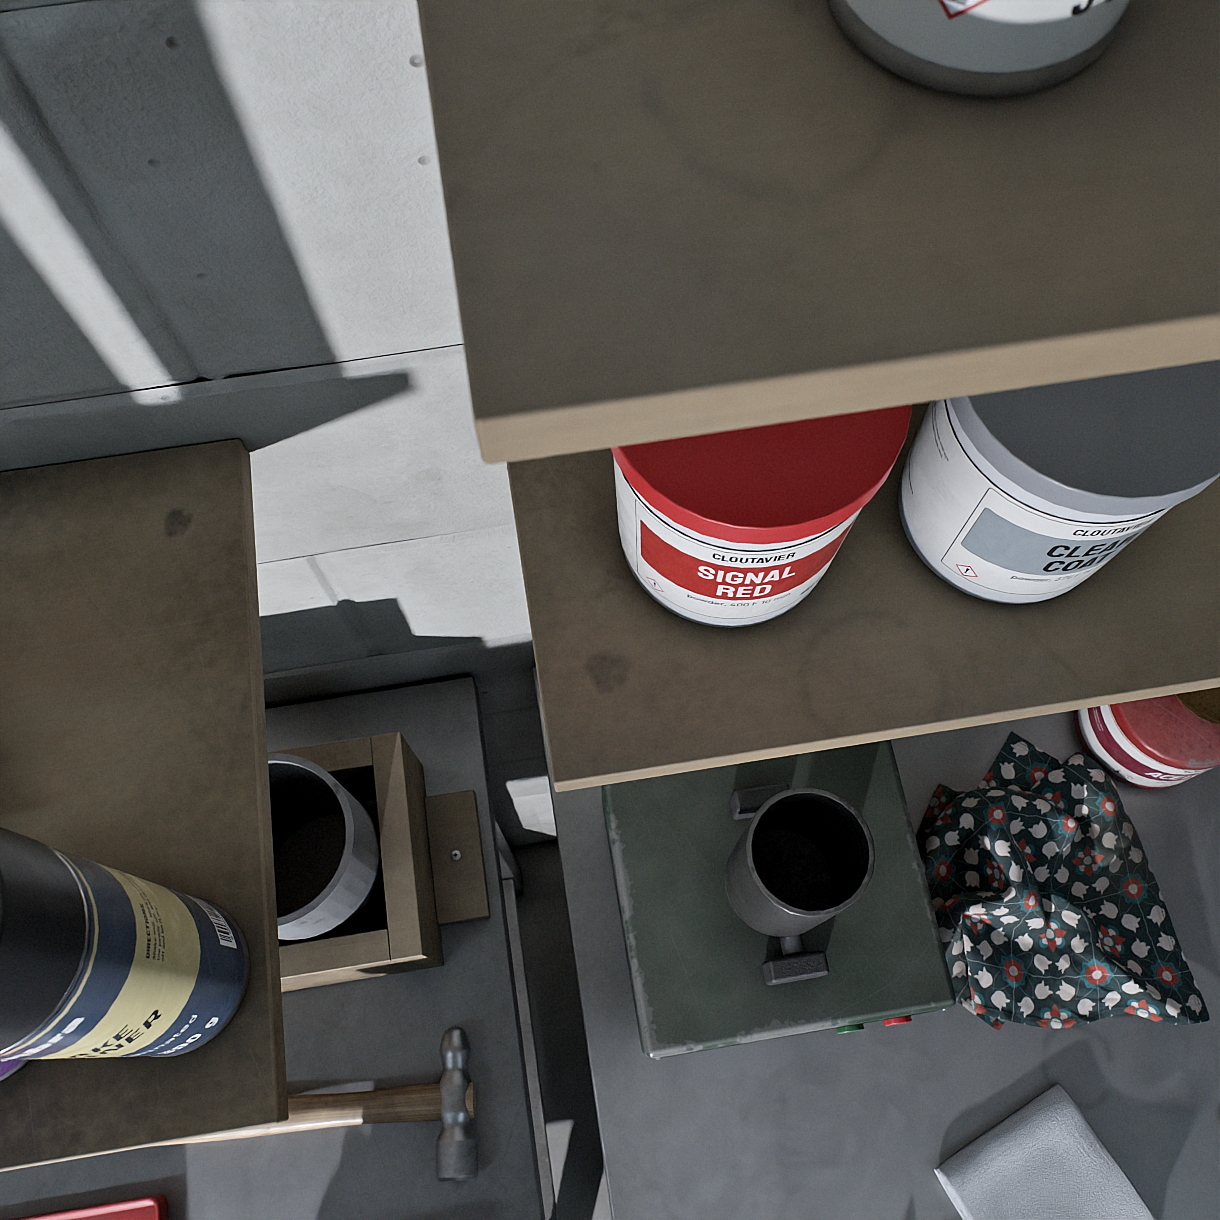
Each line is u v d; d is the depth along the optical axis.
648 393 0.216
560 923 1.774
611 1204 0.831
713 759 0.518
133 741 0.523
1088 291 0.223
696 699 0.527
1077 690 0.527
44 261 0.442
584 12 0.250
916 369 0.222
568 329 0.221
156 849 0.505
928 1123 0.848
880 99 0.241
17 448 0.557
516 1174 0.839
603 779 0.520
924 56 0.233
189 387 0.536
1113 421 0.429
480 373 0.218
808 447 0.427
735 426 0.231
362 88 0.388
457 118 0.240
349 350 0.525
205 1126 0.466
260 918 0.495
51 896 0.317
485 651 0.936
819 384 0.221
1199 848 0.917
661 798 0.844
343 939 0.791
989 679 0.530
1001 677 0.530
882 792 0.844
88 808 0.512
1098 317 0.221
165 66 0.368
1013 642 0.536
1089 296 0.223
